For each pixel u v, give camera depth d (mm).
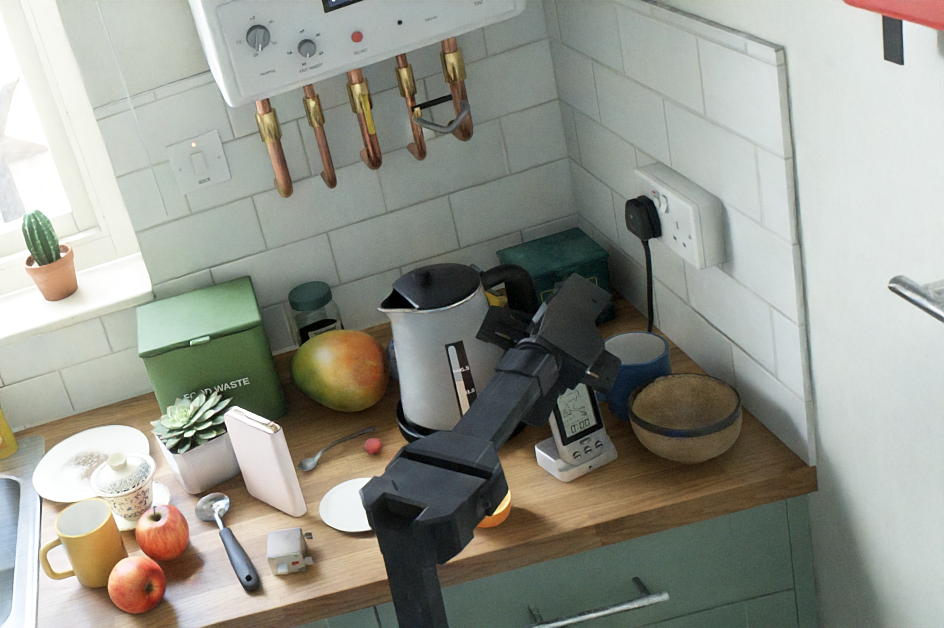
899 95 923
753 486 1273
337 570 1370
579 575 1351
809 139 1074
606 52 1467
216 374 1672
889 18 867
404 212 1780
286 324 1863
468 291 1427
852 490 1201
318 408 1696
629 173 1516
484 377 1455
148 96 1705
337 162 1747
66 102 1862
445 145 1734
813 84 1040
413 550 960
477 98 1703
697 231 1292
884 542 1169
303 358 1658
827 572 1320
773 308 1231
